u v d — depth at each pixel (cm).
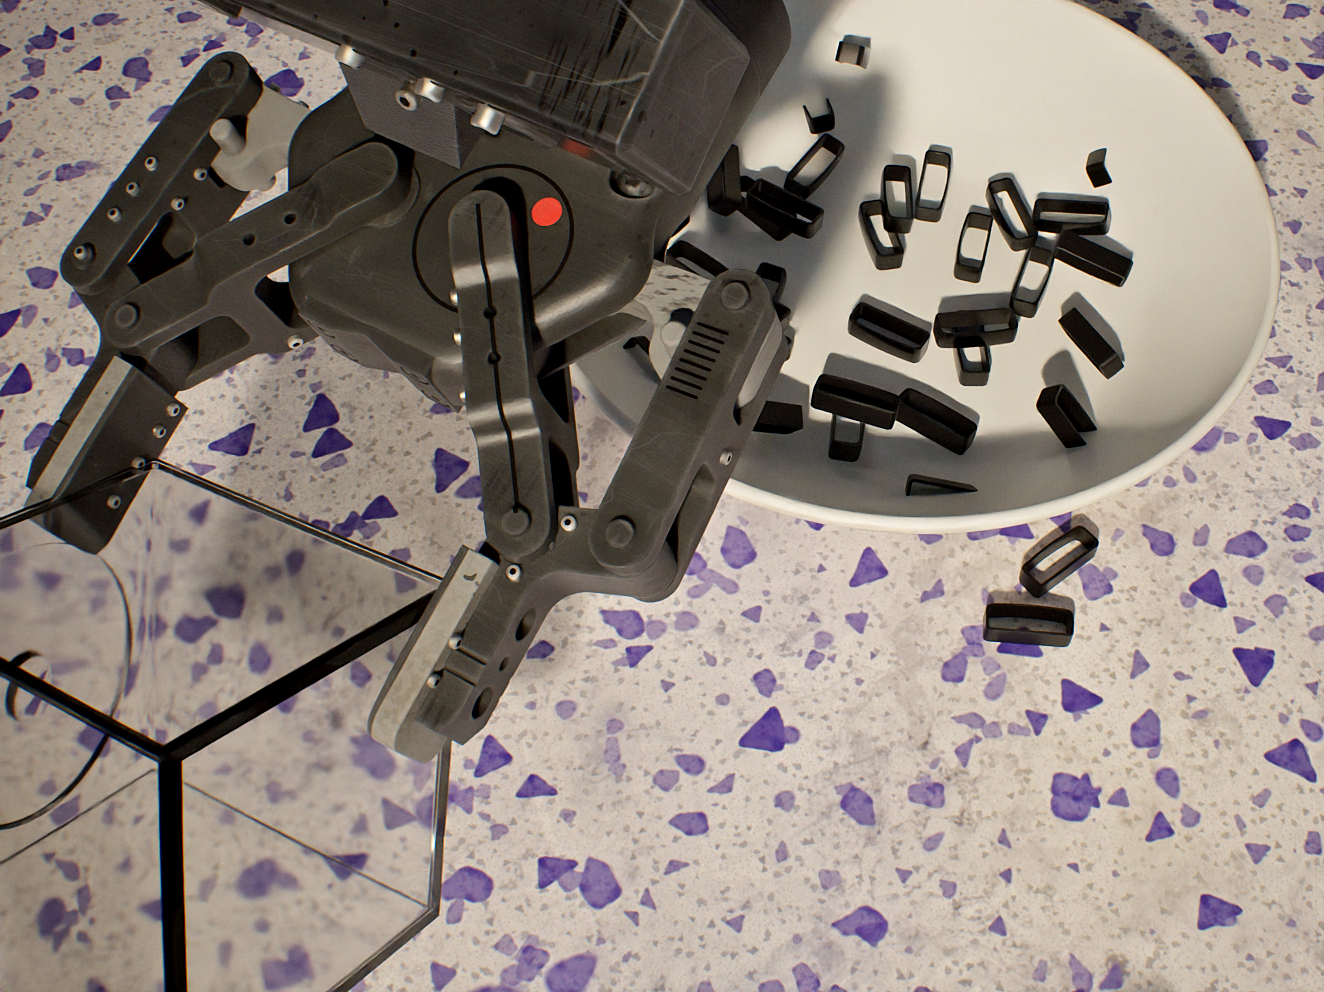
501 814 42.5
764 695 45.4
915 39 57.3
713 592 47.3
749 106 33.9
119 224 32.2
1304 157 60.8
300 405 49.8
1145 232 54.1
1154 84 54.9
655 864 42.1
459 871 41.4
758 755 44.3
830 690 45.7
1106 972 41.3
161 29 59.8
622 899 41.4
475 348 29.8
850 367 51.5
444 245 31.3
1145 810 44.3
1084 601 48.2
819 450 49.3
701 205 54.7
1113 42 55.7
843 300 53.1
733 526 48.7
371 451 49.1
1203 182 53.1
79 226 53.4
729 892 41.8
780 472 47.6
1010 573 48.6
